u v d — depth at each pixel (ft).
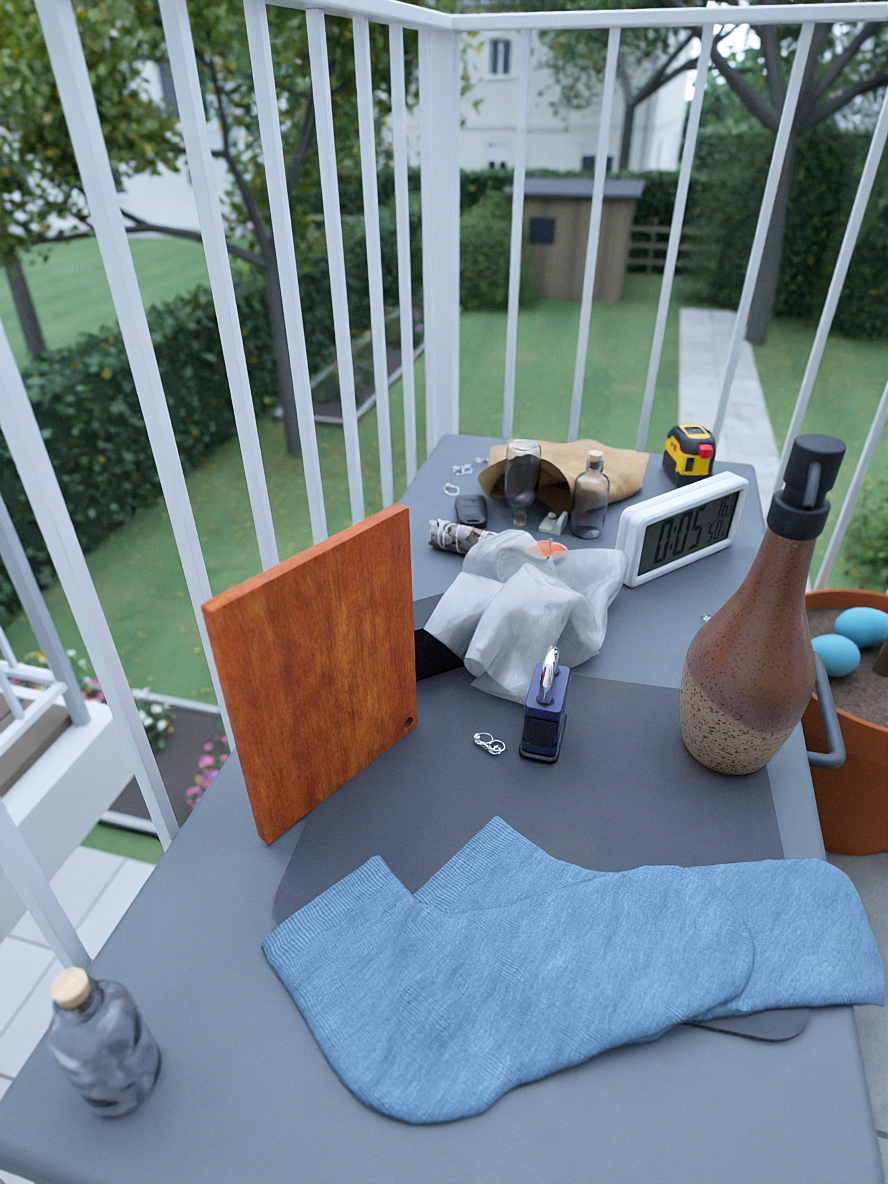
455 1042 1.280
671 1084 1.262
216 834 1.688
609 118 3.054
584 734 1.917
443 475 3.202
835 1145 1.188
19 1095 1.257
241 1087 1.264
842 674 3.305
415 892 1.549
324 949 1.425
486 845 1.613
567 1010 1.310
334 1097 1.250
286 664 1.458
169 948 1.468
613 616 2.356
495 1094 1.238
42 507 1.307
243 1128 1.215
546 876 1.549
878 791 3.213
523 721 1.958
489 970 1.367
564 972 1.357
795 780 1.803
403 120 2.720
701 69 2.884
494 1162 1.174
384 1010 1.325
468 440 3.508
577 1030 1.289
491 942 1.405
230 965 1.438
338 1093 1.255
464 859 1.585
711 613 2.365
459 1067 1.257
